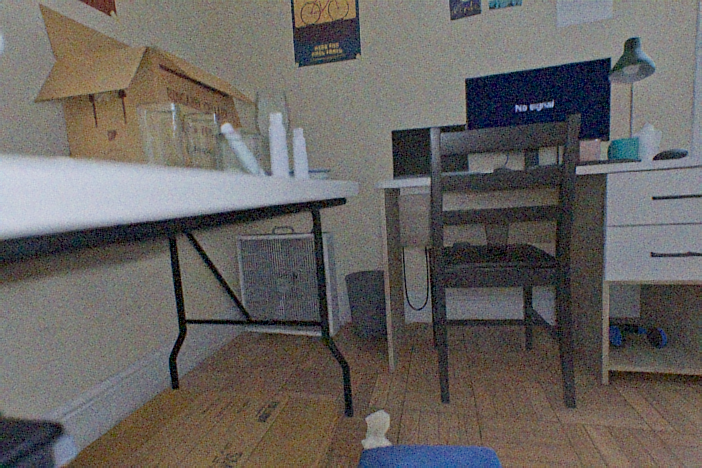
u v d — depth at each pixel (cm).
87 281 114.3
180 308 125.9
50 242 27.5
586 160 139.2
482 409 115.6
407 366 146.5
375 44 183.6
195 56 170.1
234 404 115.8
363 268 199.6
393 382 135.1
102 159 93.9
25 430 39.3
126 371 125.8
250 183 49.1
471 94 156.4
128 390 125.3
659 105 159.8
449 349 159.3
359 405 122.0
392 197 158.7
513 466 91.8
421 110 182.5
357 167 193.4
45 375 101.6
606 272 119.6
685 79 156.6
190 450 95.9
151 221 37.4
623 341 134.4
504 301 182.9
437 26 176.1
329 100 192.4
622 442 97.9
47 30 92.6
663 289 146.0
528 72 149.8
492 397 121.7
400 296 174.3
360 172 193.4
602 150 166.7
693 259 113.7
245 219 55.2
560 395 120.5
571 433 102.4
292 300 183.0
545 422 107.6
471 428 107.0
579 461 92.2
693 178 111.1
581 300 141.1
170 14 155.1
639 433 100.9
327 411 108.9
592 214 127.8
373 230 195.6
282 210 67.8
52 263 104.3
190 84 101.3
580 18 162.2
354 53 186.4
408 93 182.9
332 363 153.3
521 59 169.6
